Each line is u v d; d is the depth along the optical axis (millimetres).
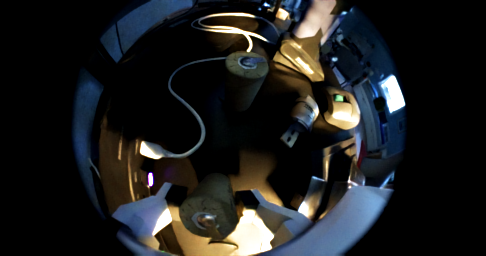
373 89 904
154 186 62
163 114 83
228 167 79
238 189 75
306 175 61
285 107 103
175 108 87
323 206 52
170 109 86
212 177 60
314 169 60
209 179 55
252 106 97
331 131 105
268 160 85
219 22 117
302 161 67
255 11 132
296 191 68
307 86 120
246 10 132
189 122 85
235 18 130
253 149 86
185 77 98
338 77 1549
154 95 87
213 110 91
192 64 104
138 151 52
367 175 164
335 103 88
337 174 62
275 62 123
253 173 80
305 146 94
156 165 69
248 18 138
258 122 94
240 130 89
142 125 59
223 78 102
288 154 89
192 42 100
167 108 85
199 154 79
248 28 119
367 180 152
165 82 93
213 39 96
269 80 110
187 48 113
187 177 72
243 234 55
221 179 60
